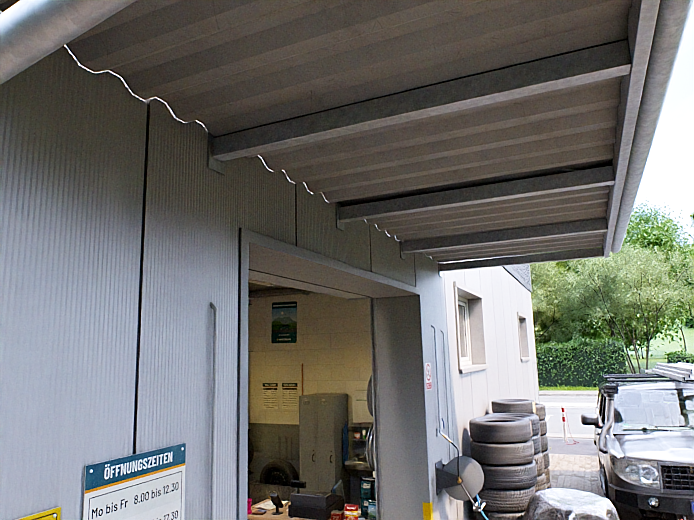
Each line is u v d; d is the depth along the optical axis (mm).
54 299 1408
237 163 2247
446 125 2089
